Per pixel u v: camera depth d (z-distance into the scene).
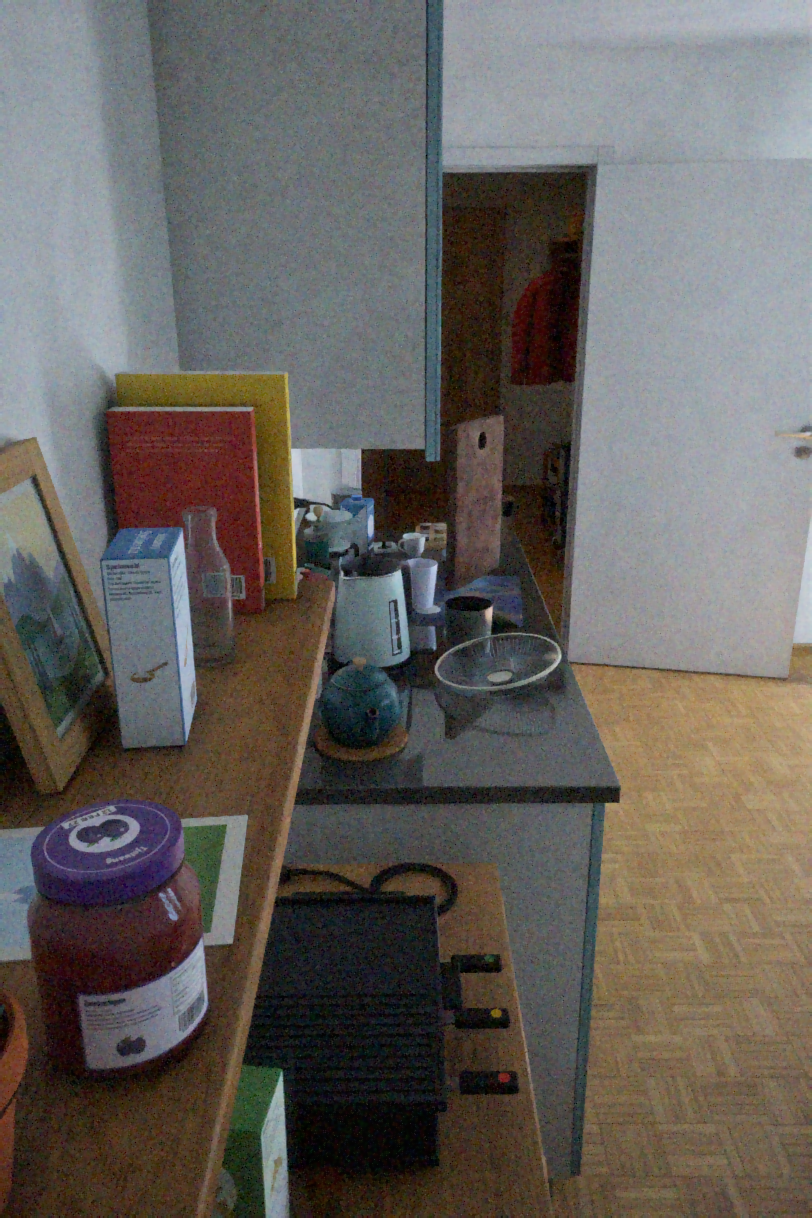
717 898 2.745
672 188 3.619
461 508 2.340
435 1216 0.913
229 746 0.738
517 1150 0.978
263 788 0.680
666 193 3.628
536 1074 1.728
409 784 1.528
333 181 1.234
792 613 4.052
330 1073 0.957
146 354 1.142
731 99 3.649
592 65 3.606
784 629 4.081
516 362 5.982
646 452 3.951
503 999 1.172
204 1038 0.464
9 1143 0.376
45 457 0.818
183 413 0.943
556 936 1.630
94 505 0.945
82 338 0.915
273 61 1.189
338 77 1.196
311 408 1.329
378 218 1.249
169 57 1.187
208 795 0.671
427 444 1.350
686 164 3.584
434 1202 0.926
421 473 7.436
